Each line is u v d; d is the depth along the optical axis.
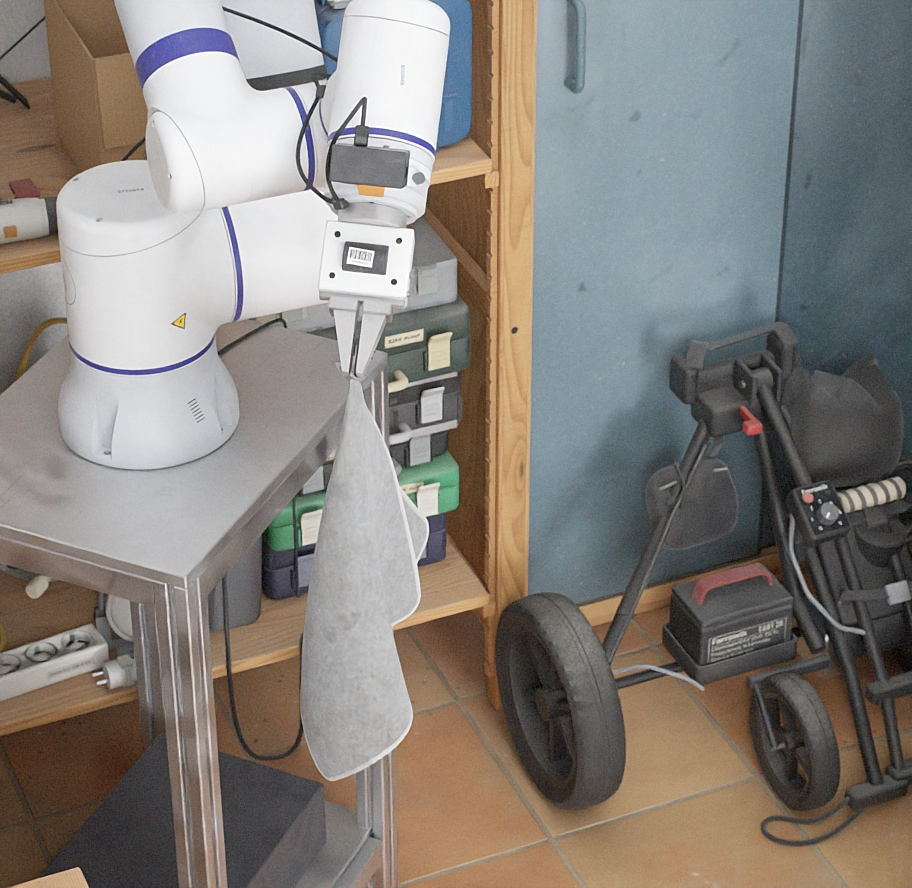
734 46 3.463
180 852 2.815
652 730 3.710
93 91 3.032
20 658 3.445
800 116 3.595
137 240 2.618
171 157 2.372
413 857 3.490
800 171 3.646
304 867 3.242
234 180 2.397
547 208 3.475
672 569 3.923
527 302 3.381
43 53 3.489
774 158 3.590
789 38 3.494
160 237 2.625
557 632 3.420
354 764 2.466
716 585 3.494
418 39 2.327
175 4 2.429
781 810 3.569
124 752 3.672
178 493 2.713
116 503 2.698
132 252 2.624
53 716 3.417
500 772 3.635
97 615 3.479
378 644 2.400
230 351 2.949
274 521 3.505
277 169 2.408
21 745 3.684
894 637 3.640
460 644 3.877
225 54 2.429
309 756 3.664
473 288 3.476
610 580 3.881
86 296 2.669
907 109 3.668
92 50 3.254
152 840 3.152
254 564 3.507
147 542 2.639
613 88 3.417
